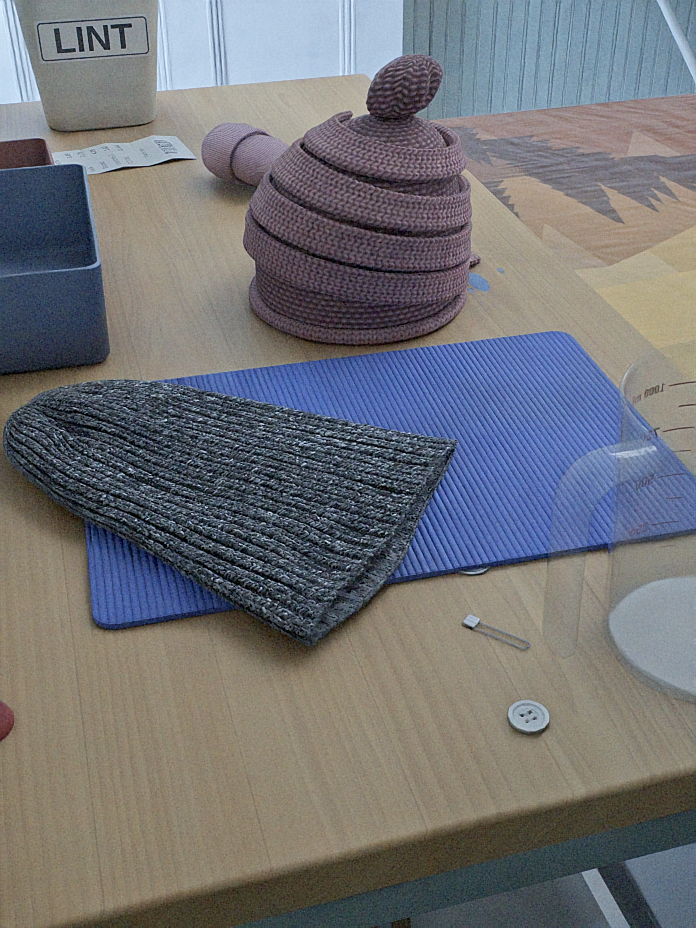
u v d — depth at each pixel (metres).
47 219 0.984
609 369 0.831
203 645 0.593
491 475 0.712
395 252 0.823
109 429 0.721
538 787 0.515
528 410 0.776
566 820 0.517
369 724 0.547
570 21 2.805
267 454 0.701
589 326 0.887
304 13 2.497
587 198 1.556
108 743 0.538
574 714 0.552
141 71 1.261
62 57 1.226
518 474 0.713
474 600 0.621
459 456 0.730
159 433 0.720
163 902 0.470
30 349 0.817
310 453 0.702
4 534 0.672
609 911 0.991
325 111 1.342
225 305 0.921
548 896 1.086
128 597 0.618
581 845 0.581
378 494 0.667
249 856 0.486
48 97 1.257
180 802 0.509
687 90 2.996
